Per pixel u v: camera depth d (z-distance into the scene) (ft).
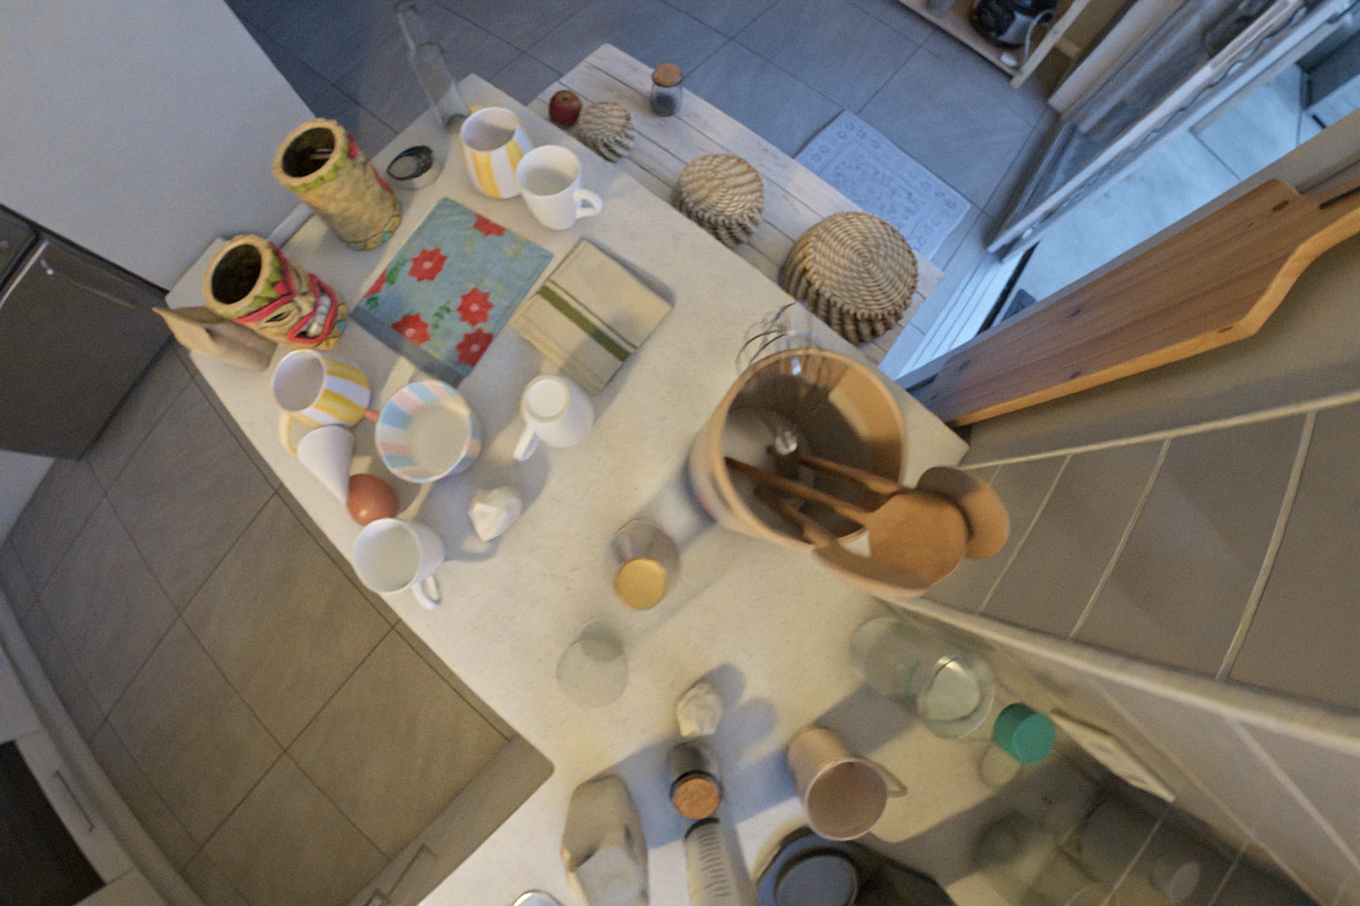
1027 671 1.124
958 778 1.678
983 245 5.335
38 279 3.354
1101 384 1.380
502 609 1.881
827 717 1.762
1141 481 0.956
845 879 1.541
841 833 1.371
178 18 3.054
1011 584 1.158
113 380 4.649
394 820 4.136
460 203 2.269
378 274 2.200
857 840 1.641
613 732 1.771
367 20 6.347
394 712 4.386
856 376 1.323
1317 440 0.575
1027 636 0.976
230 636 4.539
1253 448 0.705
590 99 2.914
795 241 2.675
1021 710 0.987
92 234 3.553
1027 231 5.092
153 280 4.385
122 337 4.474
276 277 1.662
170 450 4.993
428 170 2.244
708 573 1.898
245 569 4.697
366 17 6.364
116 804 3.968
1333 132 0.788
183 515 4.827
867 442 1.449
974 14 5.651
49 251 3.319
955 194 5.449
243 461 4.952
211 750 4.256
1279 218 0.824
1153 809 1.227
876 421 1.367
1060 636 0.895
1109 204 5.470
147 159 3.604
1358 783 0.329
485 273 2.173
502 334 2.121
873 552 1.094
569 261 2.164
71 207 3.251
